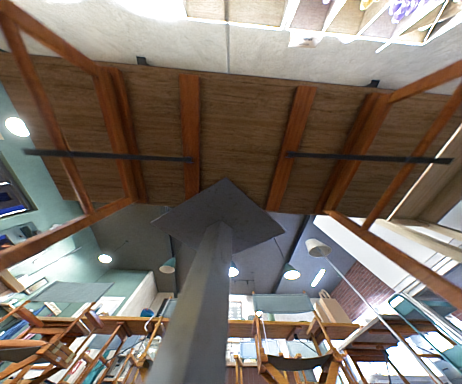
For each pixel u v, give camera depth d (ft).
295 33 3.883
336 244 12.572
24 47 0.805
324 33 3.756
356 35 3.751
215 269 1.192
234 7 3.523
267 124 1.611
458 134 1.767
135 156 1.330
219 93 1.473
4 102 6.653
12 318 7.751
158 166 1.837
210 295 0.964
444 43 4.494
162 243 12.439
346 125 1.619
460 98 0.895
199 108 1.505
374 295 11.652
